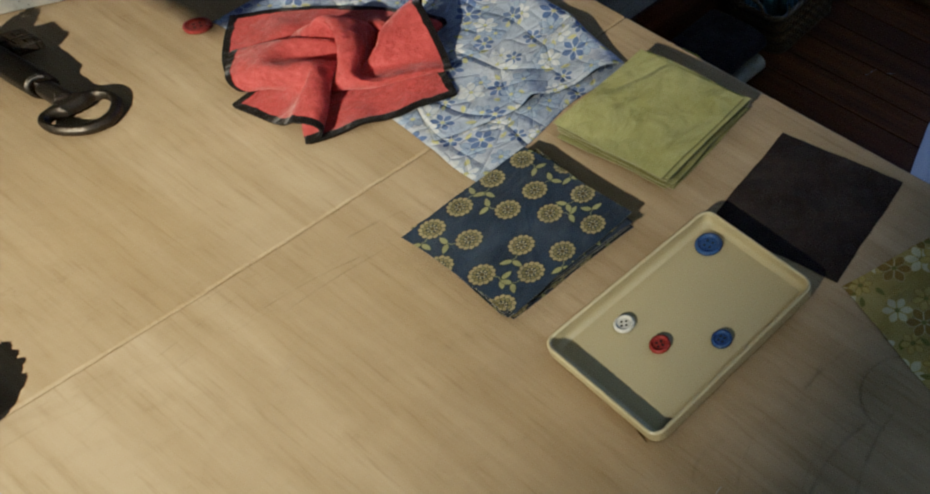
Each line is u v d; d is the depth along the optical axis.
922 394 0.619
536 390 0.614
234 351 0.629
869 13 2.273
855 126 2.015
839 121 2.024
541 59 0.824
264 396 0.608
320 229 0.697
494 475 0.576
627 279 0.659
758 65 2.081
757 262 0.681
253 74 0.764
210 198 0.713
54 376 0.616
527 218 0.692
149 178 0.723
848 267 0.687
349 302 0.656
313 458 0.582
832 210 0.722
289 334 0.638
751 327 0.644
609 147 0.736
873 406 0.612
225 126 0.761
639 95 0.776
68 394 0.608
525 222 0.690
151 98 0.778
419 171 0.737
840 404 0.612
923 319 0.657
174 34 0.828
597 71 0.819
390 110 0.775
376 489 0.569
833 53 2.172
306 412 0.601
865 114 2.040
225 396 0.608
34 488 0.570
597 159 0.751
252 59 0.770
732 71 2.002
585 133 0.745
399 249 0.687
